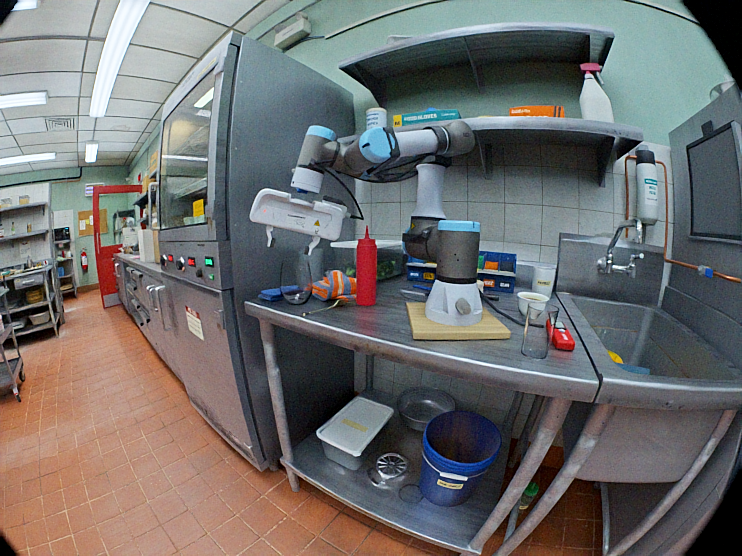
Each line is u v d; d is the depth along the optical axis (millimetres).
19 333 1409
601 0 316
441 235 508
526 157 797
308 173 504
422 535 532
